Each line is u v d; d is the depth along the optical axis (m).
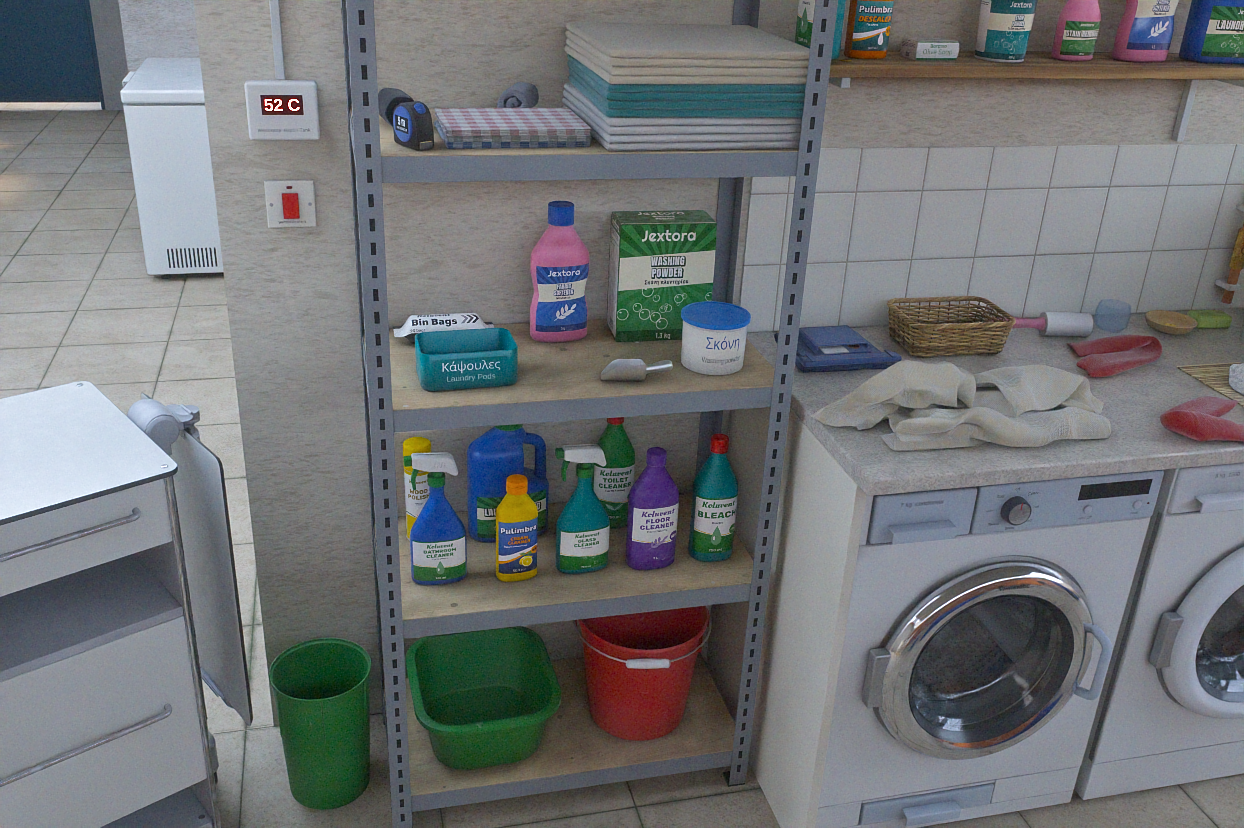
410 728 2.448
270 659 2.502
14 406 2.016
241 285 2.138
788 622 2.253
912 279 2.477
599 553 2.243
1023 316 2.590
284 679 2.357
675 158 1.838
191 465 2.046
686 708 2.547
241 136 2.025
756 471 2.373
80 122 8.052
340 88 2.031
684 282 2.198
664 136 1.829
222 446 3.779
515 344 2.007
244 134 2.025
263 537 2.372
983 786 2.362
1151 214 2.556
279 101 1.982
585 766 2.368
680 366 2.130
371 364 1.860
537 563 2.278
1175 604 2.278
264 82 1.967
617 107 1.793
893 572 2.051
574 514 2.197
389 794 2.409
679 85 1.802
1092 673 2.294
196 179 5.010
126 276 5.224
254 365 2.210
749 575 2.273
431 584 2.189
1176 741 2.450
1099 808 2.465
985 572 2.071
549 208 2.114
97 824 2.001
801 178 1.904
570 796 2.427
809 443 2.092
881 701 2.141
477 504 2.298
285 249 2.129
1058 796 2.436
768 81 1.833
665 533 2.244
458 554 2.178
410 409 1.916
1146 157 2.489
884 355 2.279
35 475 1.800
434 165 1.750
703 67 1.800
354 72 1.662
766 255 2.367
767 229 2.343
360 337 2.237
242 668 2.124
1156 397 2.221
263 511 2.347
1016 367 2.111
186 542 2.187
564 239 2.127
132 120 4.845
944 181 2.394
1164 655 2.278
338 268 2.168
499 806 2.392
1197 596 2.233
